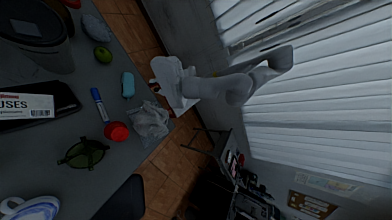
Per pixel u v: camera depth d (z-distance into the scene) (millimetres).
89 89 303
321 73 608
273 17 583
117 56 366
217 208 1312
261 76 282
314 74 631
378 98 538
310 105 759
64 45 172
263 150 1384
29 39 132
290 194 1814
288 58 344
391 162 675
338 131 758
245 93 251
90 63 305
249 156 1644
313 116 790
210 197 1466
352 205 1195
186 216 1462
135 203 632
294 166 1240
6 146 192
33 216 181
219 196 1427
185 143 1608
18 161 202
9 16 120
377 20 398
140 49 1095
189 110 1711
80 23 286
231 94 268
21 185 203
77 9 280
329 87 637
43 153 229
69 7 267
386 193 877
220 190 1491
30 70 218
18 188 200
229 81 249
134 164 401
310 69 634
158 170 1219
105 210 508
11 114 172
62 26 156
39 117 199
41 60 183
